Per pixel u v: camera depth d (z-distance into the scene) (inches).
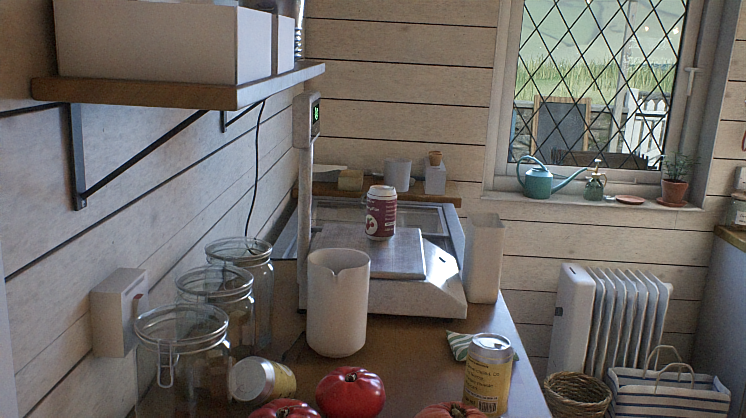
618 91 106.32
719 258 102.44
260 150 69.60
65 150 27.74
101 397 32.83
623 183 108.97
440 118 101.32
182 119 43.03
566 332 98.75
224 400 34.65
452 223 81.62
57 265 27.61
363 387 35.57
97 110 30.53
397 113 101.35
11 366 23.44
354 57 99.36
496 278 54.01
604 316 99.15
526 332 110.09
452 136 101.98
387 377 41.92
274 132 77.37
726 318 99.35
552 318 109.28
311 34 98.70
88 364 31.13
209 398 38.45
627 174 109.05
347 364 43.32
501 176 109.47
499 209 104.74
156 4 25.06
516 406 39.32
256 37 28.76
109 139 32.02
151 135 37.62
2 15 22.79
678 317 108.47
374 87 100.42
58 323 27.99
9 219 23.90
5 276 23.86
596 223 104.79
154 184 38.56
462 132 101.76
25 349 25.49
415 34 98.18
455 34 97.99
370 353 45.00
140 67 25.70
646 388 92.12
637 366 101.27
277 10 48.13
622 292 96.58
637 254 105.90
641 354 100.00
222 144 53.68
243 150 61.50
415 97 100.60
